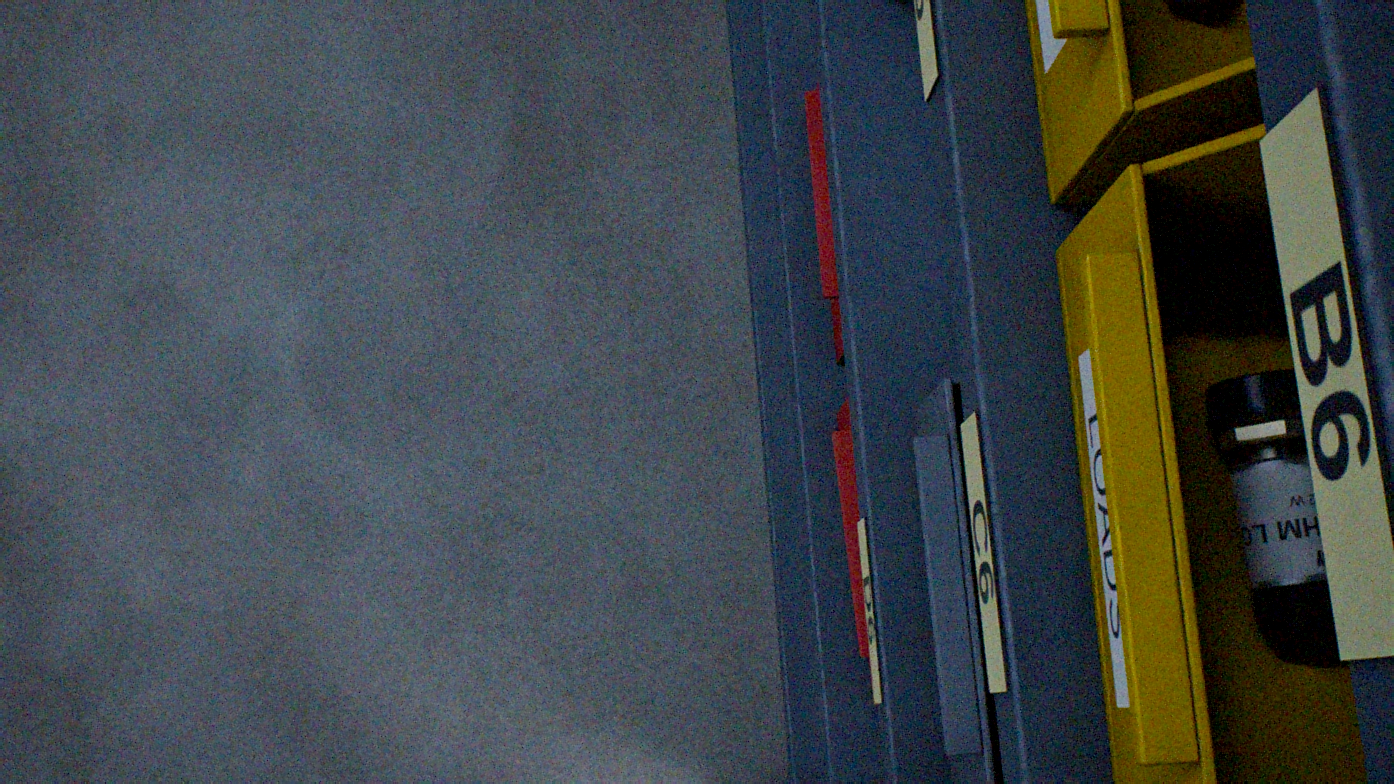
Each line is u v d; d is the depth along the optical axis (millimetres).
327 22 1257
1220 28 401
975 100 400
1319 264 191
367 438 1187
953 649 507
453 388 1196
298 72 1248
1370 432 181
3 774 1128
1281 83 201
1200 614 369
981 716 503
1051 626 372
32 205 1219
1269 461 357
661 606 1166
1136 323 324
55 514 1168
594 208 1230
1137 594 312
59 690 1141
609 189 1234
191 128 1235
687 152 1242
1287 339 384
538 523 1176
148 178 1226
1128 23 401
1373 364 181
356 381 1196
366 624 1157
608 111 1247
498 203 1229
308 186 1228
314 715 1142
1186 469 377
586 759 1141
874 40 618
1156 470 317
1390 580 178
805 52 832
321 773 1134
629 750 1143
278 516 1172
